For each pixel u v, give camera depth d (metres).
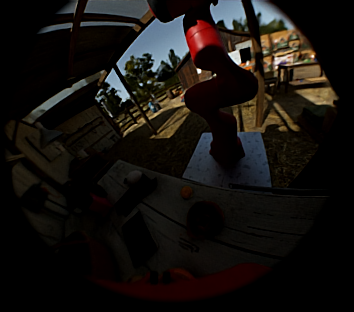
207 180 0.378
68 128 2.609
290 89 1.710
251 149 0.392
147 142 2.723
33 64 0.457
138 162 2.041
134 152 2.544
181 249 0.158
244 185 0.267
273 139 1.034
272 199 0.159
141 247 0.176
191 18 0.168
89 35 0.755
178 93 8.896
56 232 0.237
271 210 0.143
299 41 2.687
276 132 1.085
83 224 0.290
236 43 5.390
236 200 0.204
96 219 0.302
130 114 5.239
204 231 0.163
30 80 0.512
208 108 0.280
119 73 1.888
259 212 0.155
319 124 0.622
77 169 1.091
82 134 3.010
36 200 0.242
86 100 3.113
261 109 1.153
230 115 0.311
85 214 0.341
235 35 5.032
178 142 2.040
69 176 0.984
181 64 8.561
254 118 1.565
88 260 0.151
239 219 0.165
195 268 0.116
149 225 0.235
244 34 4.693
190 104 0.302
